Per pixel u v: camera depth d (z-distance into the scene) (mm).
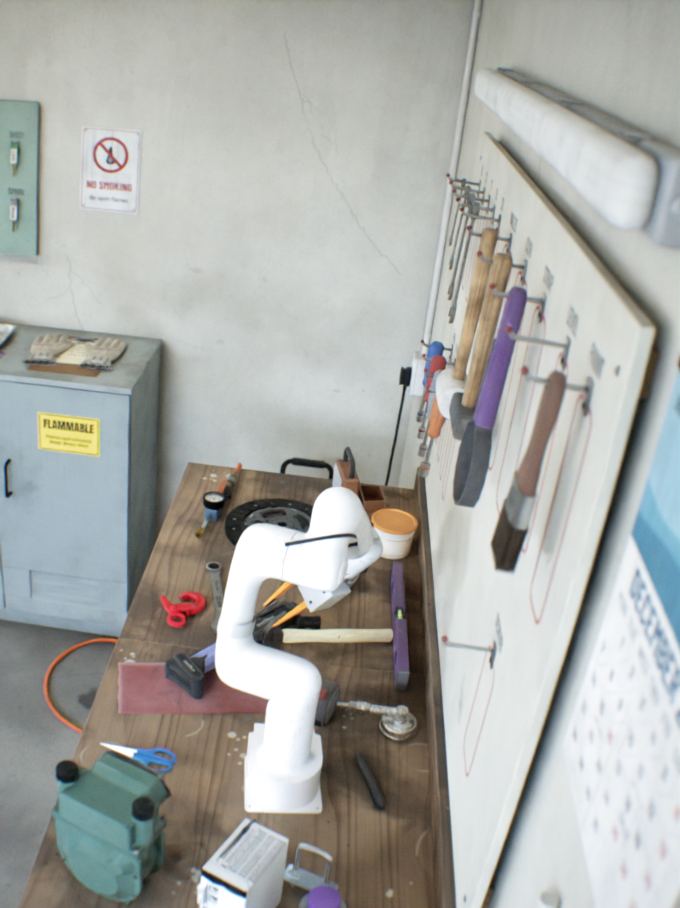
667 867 603
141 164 2947
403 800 1581
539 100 1144
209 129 2890
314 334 3185
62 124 2895
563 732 930
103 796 1258
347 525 1424
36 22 2749
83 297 3158
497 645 1158
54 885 1330
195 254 3076
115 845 1243
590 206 1079
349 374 3244
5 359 2911
